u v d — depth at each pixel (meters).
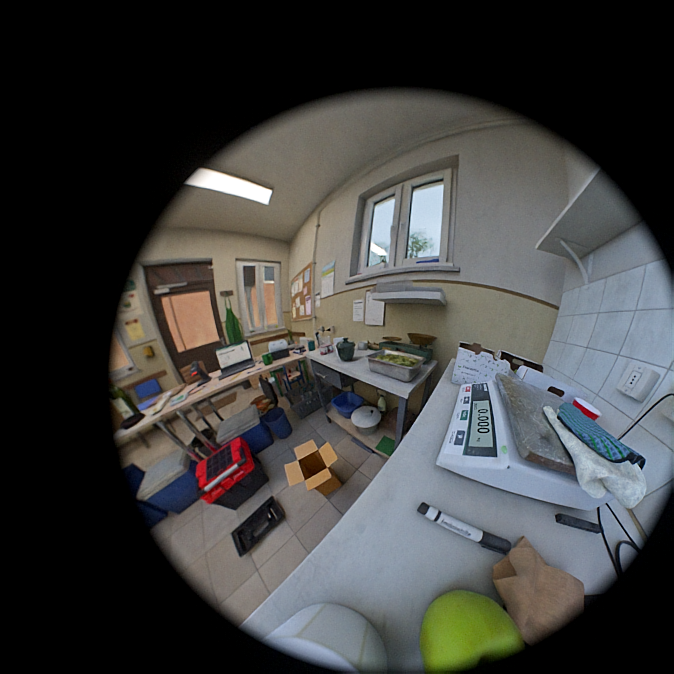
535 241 0.234
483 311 0.589
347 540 0.070
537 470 0.079
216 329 0.807
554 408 0.145
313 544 0.297
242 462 0.353
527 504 0.087
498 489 0.121
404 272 0.700
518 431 0.112
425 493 0.131
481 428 0.174
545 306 0.370
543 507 0.072
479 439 0.156
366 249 0.804
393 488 0.137
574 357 0.246
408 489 0.136
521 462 0.094
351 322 1.134
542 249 0.210
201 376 0.295
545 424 0.110
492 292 0.513
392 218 0.563
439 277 0.625
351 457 0.919
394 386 0.486
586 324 0.172
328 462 0.564
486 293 0.534
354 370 0.590
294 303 1.664
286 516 0.373
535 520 0.063
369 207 0.553
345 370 0.603
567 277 0.214
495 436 0.146
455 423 0.214
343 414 1.100
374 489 0.132
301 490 0.563
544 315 0.392
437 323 0.766
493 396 0.241
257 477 0.430
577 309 0.205
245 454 0.419
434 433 0.234
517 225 0.238
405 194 0.404
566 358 0.293
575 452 0.051
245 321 1.213
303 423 1.132
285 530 0.299
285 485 0.546
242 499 0.289
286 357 0.849
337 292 1.073
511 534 0.061
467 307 0.628
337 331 1.293
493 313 0.562
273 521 0.298
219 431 0.390
